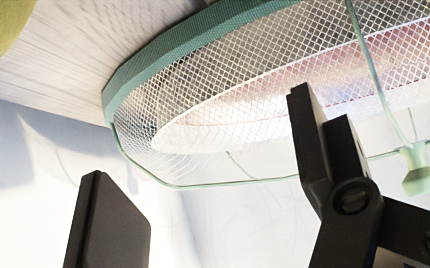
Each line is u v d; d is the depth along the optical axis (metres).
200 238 0.787
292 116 0.153
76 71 0.336
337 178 0.140
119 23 0.281
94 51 0.311
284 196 0.769
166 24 0.300
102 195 0.174
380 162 0.747
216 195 0.788
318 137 0.141
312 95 0.159
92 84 0.372
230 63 0.323
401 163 0.741
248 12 0.270
